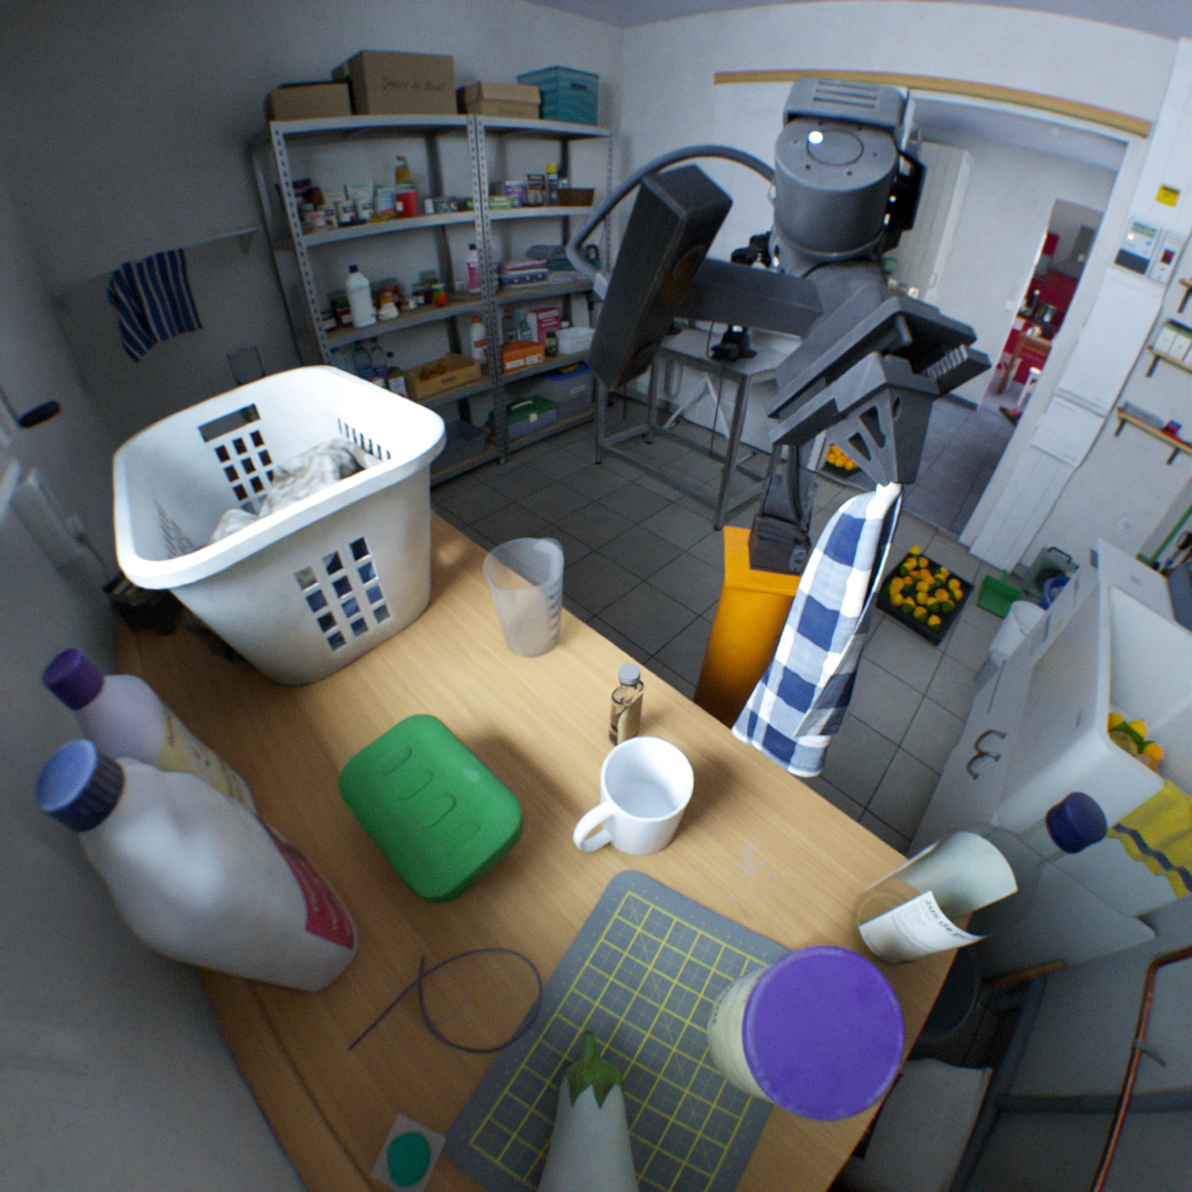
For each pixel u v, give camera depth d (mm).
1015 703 1071
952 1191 583
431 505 2519
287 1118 273
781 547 825
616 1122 266
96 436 1158
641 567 2173
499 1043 337
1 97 584
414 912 411
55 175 873
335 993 352
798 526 748
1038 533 2069
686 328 2320
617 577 2123
